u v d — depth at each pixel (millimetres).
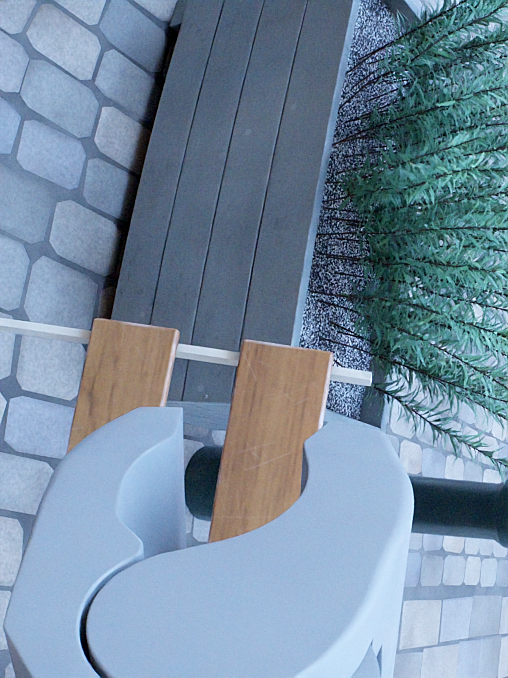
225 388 1289
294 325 1267
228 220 1348
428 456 2695
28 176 1250
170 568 158
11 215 1218
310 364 649
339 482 197
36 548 155
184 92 1444
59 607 142
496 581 3305
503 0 1185
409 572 2603
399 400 1393
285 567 165
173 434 209
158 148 1438
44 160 1272
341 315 1471
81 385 622
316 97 1335
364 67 1482
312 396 645
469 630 3076
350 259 1393
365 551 174
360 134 1492
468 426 2991
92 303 1407
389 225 1251
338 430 231
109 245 1432
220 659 141
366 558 172
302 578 163
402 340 1266
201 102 1423
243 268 1318
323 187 1315
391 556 176
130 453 193
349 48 1352
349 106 1451
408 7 1537
